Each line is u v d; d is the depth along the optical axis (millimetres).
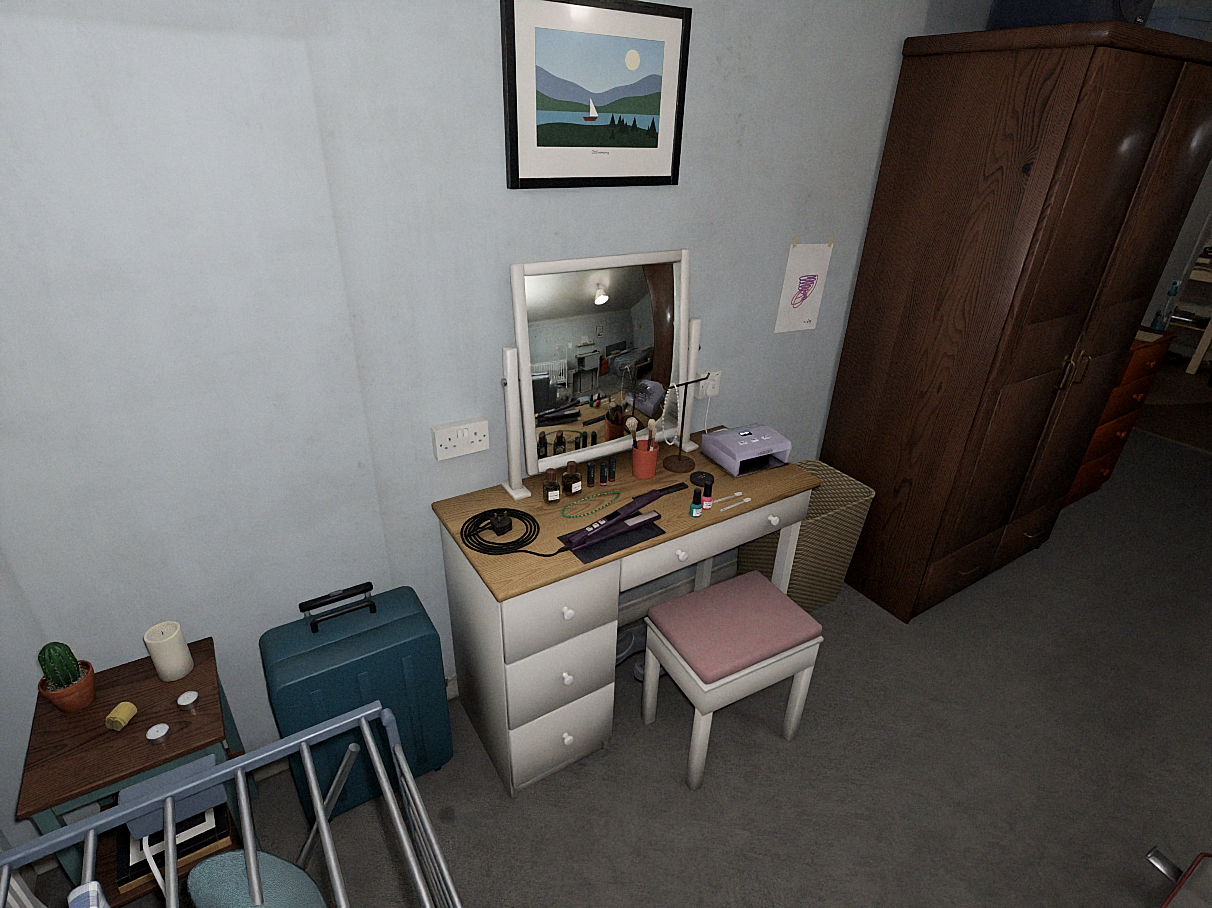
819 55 1852
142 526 1397
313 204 1321
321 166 1301
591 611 1623
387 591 1721
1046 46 1672
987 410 2052
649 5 1502
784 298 2187
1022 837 1745
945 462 2186
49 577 1341
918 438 2252
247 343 1361
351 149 1318
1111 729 2072
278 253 1323
